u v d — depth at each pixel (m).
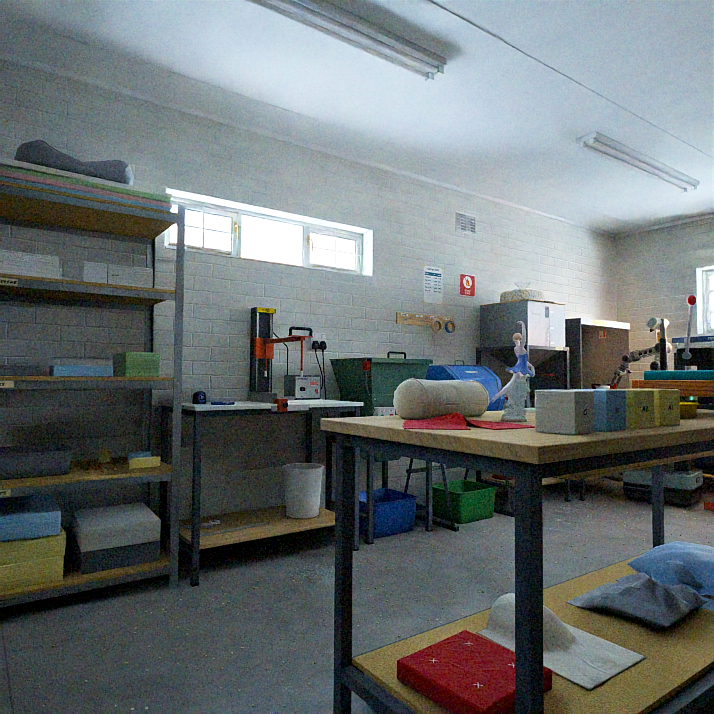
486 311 4.572
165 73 2.884
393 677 1.497
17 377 2.231
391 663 1.571
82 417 2.883
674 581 2.225
